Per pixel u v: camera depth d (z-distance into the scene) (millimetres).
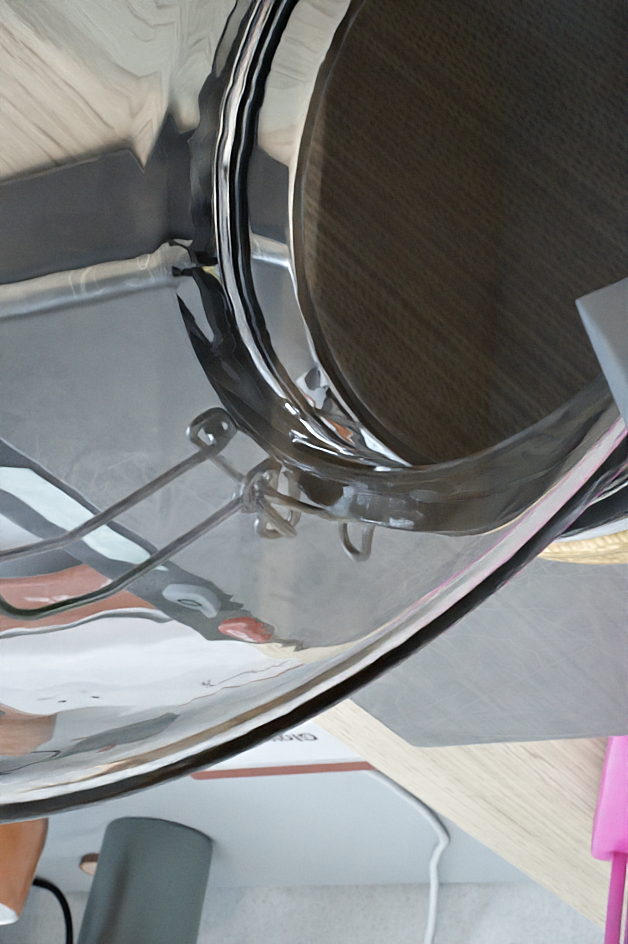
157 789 1319
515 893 1373
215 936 1491
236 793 1301
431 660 513
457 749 705
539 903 1360
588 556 290
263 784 1276
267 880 1466
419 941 1396
